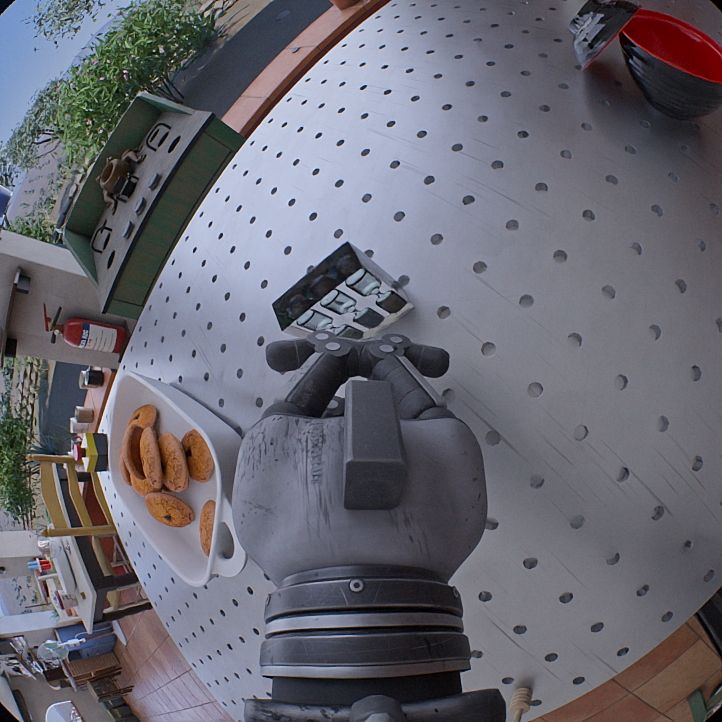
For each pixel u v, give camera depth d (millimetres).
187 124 554
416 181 312
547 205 246
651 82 146
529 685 181
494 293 263
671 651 446
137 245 581
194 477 374
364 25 406
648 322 197
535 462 229
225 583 372
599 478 202
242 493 99
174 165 526
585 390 218
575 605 187
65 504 992
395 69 351
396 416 85
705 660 329
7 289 668
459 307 276
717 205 158
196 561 352
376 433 79
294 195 394
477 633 221
